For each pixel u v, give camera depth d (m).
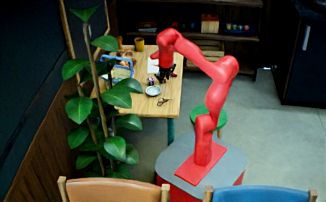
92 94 2.037
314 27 2.011
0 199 1.031
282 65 2.537
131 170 2.255
